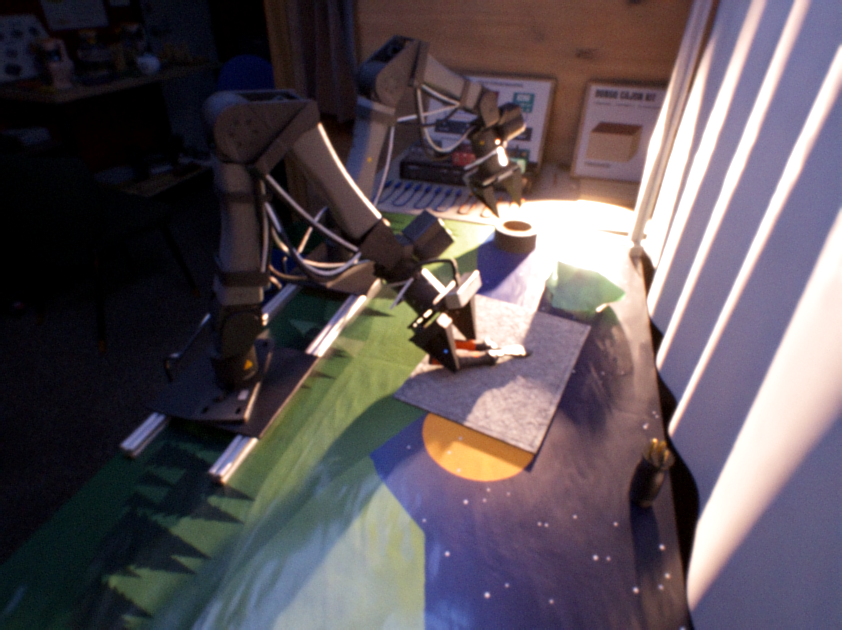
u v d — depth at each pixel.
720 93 0.827
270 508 0.625
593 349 0.908
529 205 1.527
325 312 0.991
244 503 0.630
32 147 2.251
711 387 0.638
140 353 2.130
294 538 0.592
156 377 2.006
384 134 0.965
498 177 1.166
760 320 0.548
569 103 1.781
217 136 0.563
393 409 0.772
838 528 0.346
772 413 0.465
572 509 0.632
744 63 0.730
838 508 0.348
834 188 0.448
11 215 1.829
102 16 3.139
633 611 0.531
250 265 0.665
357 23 1.852
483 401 0.785
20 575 0.550
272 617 0.519
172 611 0.522
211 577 0.552
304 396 0.792
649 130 1.662
